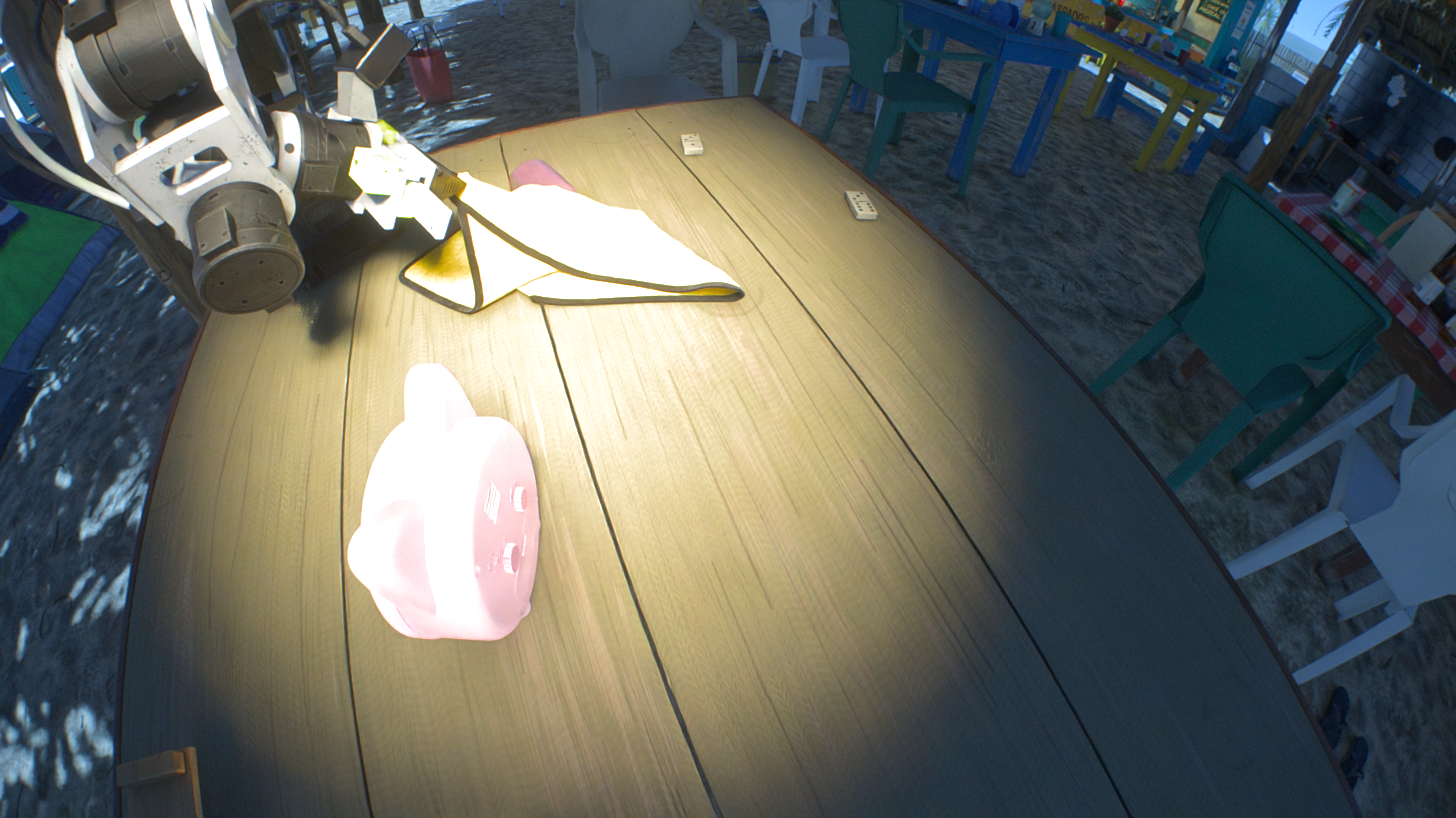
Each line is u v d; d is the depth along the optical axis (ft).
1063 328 5.029
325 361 1.217
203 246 0.570
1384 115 9.272
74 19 0.292
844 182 1.781
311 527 0.932
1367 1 3.599
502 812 0.659
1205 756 0.646
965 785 0.684
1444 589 1.327
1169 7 12.740
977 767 0.699
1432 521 1.403
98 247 6.358
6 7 0.768
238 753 0.648
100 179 1.659
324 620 0.820
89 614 2.770
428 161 1.000
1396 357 2.153
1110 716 0.724
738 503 0.998
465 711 0.750
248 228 0.631
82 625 2.697
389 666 0.783
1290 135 6.606
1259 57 8.229
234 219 0.616
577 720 0.755
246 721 0.686
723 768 0.717
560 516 0.973
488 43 12.239
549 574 0.903
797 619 0.864
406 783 0.669
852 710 0.769
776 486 1.022
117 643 2.684
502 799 0.671
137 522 3.364
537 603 0.870
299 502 0.965
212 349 1.259
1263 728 0.652
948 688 0.783
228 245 0.589
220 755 0.639
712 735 0.748
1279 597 3.070
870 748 0.731
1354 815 0.476
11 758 1.841
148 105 0.471
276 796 0.618
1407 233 2.265
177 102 0.536
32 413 4.106
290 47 12.049
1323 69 5.195
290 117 0.751
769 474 1.038
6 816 1.535
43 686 2.293
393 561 0.502
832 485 1.024
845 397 1.160
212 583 0.835
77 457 3.728
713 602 0.882
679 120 2.106
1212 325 2.819
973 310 1.365
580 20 4.886
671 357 1.223
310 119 0.781
